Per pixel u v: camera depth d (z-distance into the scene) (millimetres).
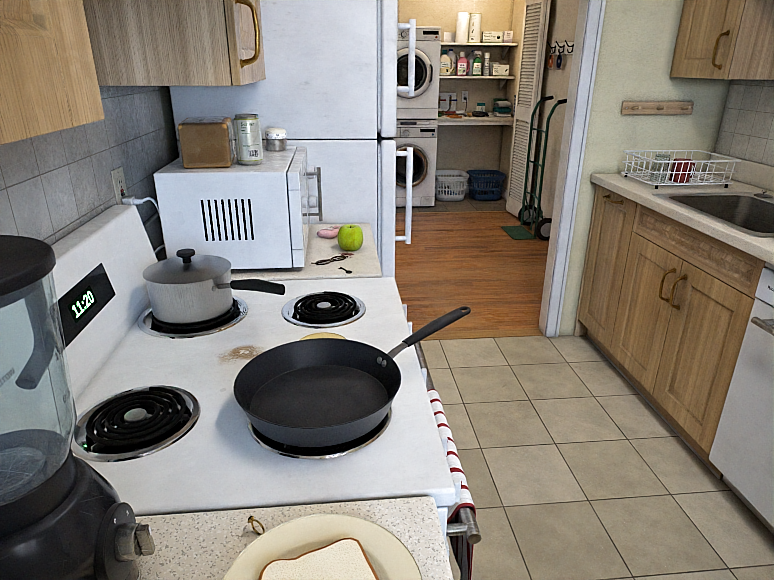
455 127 6116
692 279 2020
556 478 2000
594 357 2831
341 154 1767
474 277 3877
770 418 1656
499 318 3255
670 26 2481
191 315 1088
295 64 1650
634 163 2715
